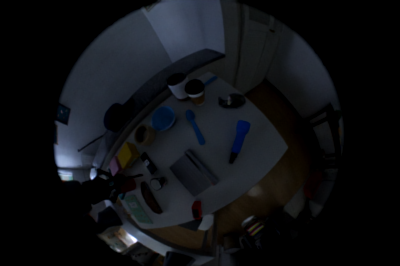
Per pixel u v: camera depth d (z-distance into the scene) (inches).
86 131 26.40
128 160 11.81
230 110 12.59
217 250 18.44
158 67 38.53
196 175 11.50
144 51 24.00
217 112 12.88
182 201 10.98
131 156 11.88
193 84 9.82
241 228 26.76
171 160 12.62
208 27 7.66
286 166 30.58
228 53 13.28
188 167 11.93
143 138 14.42
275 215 22.55
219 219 31.45
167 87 13.78
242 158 10.92
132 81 34.91
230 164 11.06
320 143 17.47
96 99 23.14
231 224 29.13
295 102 29.11
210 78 14.58
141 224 10.59
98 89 20.56
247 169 10.46
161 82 13.59
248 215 28.87
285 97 34.52
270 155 10.12
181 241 28.86
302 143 29.75
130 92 39.68
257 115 11.65
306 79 12.53
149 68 35.43
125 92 36.96
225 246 16.84
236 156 10.38
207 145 12.15
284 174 29.90
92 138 34.08
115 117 11.53
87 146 31.66
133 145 14.15
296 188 24.50
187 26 9.26
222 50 12.51
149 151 13.64
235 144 10.42
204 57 13.47
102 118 34.59
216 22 5.49
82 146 26.32
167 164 12.60
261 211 27.67
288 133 33.73
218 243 25.00
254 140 11.07
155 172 12.18
